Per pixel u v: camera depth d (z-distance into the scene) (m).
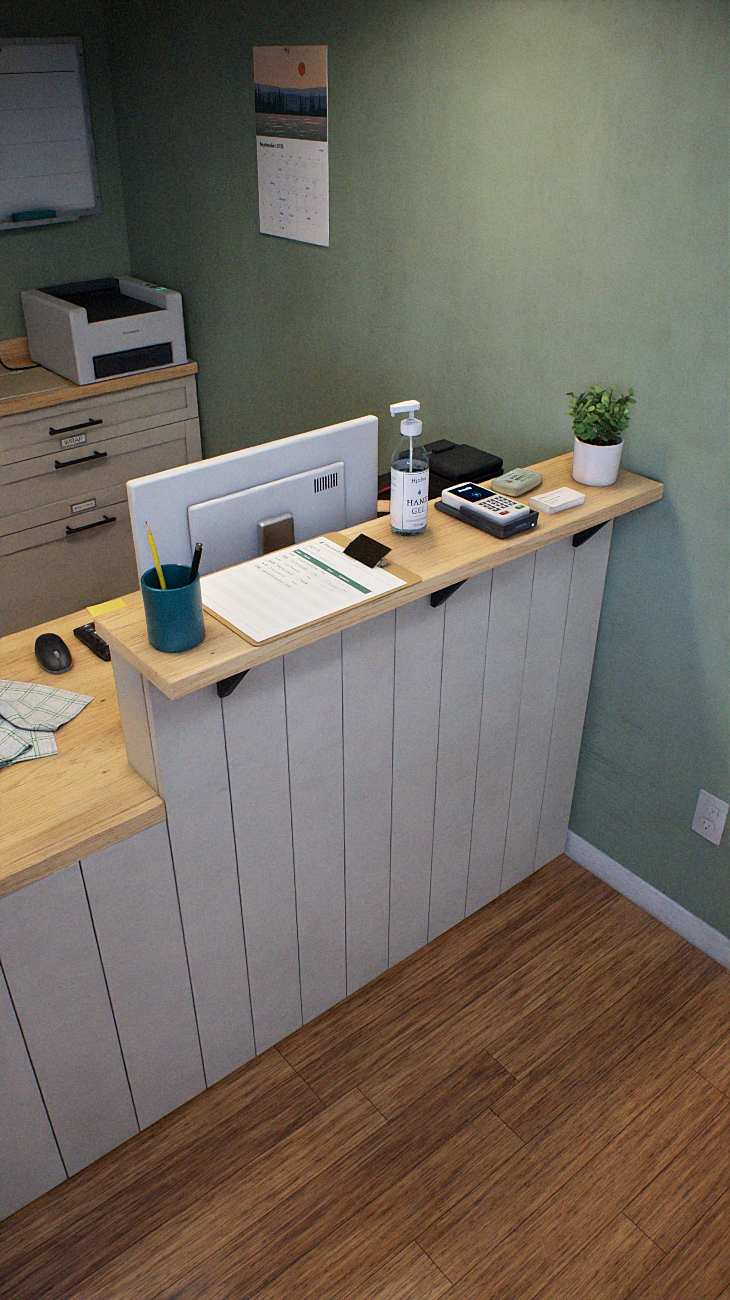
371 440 1.776
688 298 1.705
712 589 1.878
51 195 2.976
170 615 1.318
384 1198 1.737
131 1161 1.797
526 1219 1.702
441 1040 2.020
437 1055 1.990
